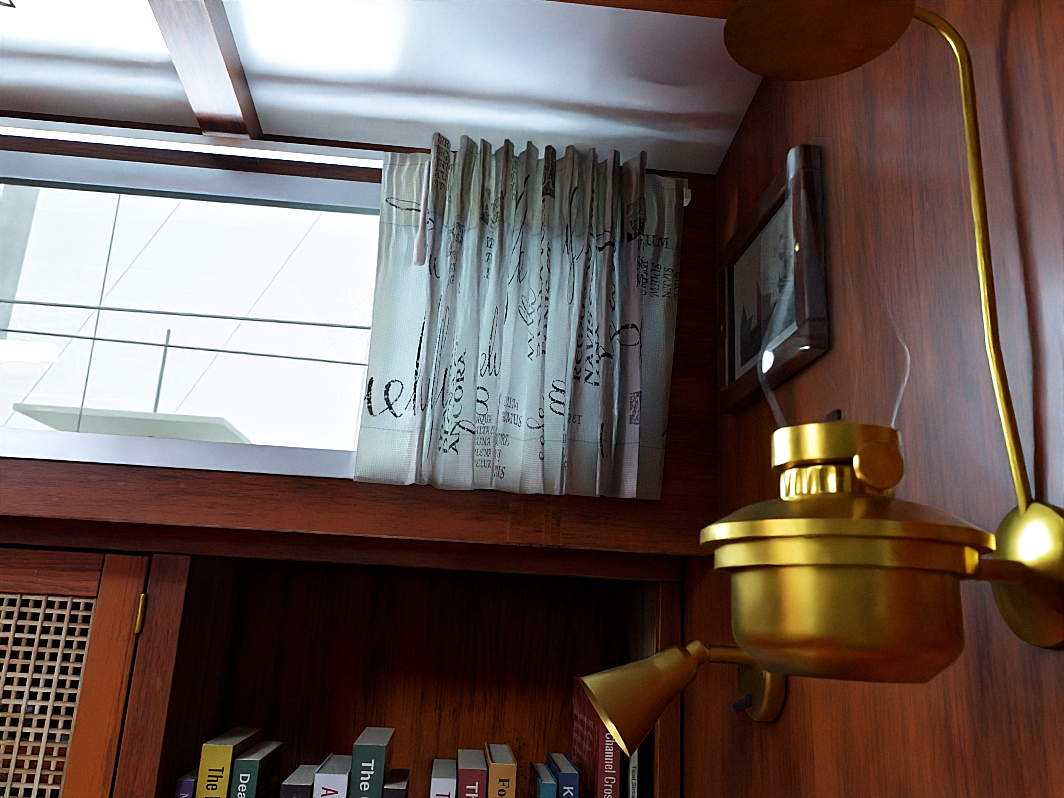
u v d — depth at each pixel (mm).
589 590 1174
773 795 627
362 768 869
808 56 442
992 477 395
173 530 879
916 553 302
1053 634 340
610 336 766
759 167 762
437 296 764
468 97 810
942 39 467
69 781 811
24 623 850
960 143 442
